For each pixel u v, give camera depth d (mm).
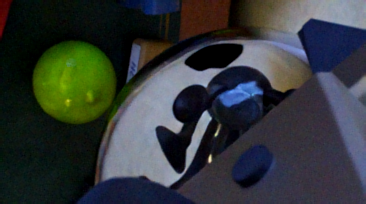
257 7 593
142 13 545
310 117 98
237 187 99
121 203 85
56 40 519
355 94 115
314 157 90
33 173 539
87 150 555
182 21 564
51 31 516
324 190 84
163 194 96
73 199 561
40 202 548
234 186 100
